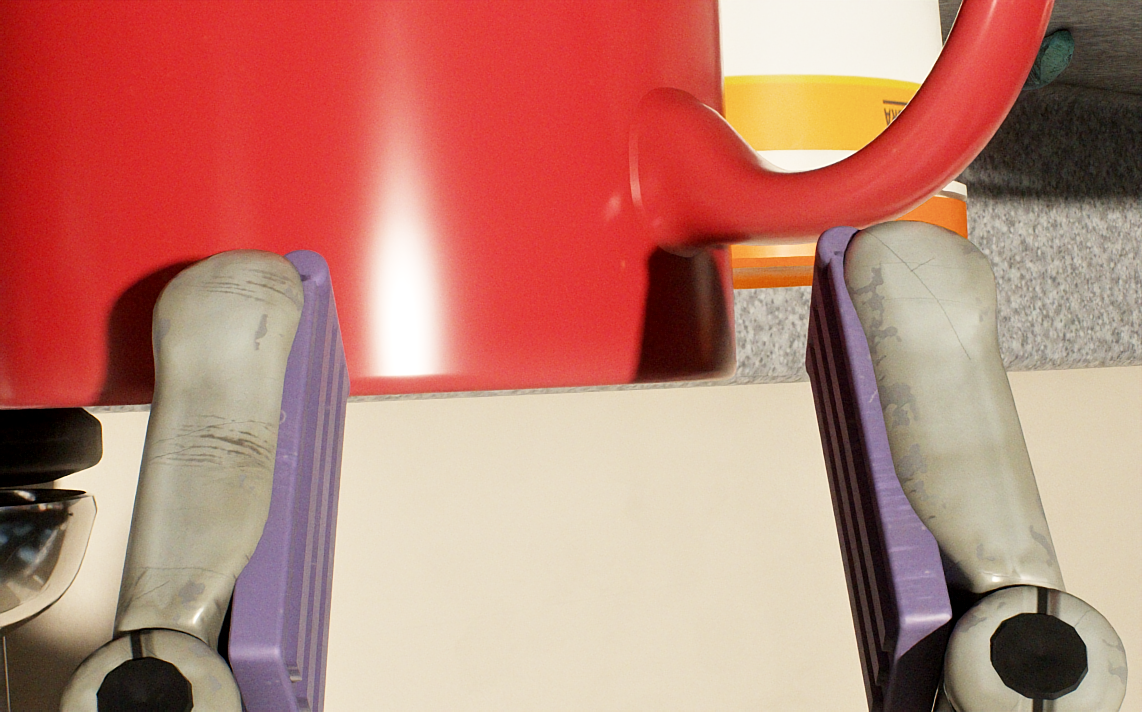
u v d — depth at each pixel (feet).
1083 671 0.388
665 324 0.586
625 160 0.574
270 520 0.411
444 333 0.535
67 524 1.100
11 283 0.559
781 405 1.980
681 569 1.876
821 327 0.481
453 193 0.537
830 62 1.108
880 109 1.124
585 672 1.787
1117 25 1.796
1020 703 0.384
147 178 0.530
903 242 0.467
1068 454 2.315
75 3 0.540
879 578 0.414
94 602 1.448
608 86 0.570
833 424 0.462
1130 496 2.402
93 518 1.147
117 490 1.468
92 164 0.537
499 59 0.545
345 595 1.610
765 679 1.948
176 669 0.379
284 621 0.395
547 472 1.767
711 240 0.585
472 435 1.711
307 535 0.417
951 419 0.433
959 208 1.179
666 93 0.588
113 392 0.533
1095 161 2.259
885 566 0.414
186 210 0.527
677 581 1.871
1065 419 2.313
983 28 0.532
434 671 1.669
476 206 0.540
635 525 1.838
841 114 1.108
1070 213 2.219
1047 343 2.178
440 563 1.680
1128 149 2.308
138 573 0.401
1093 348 2.240
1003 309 2.125
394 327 0.530
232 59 0.526
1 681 1.279
